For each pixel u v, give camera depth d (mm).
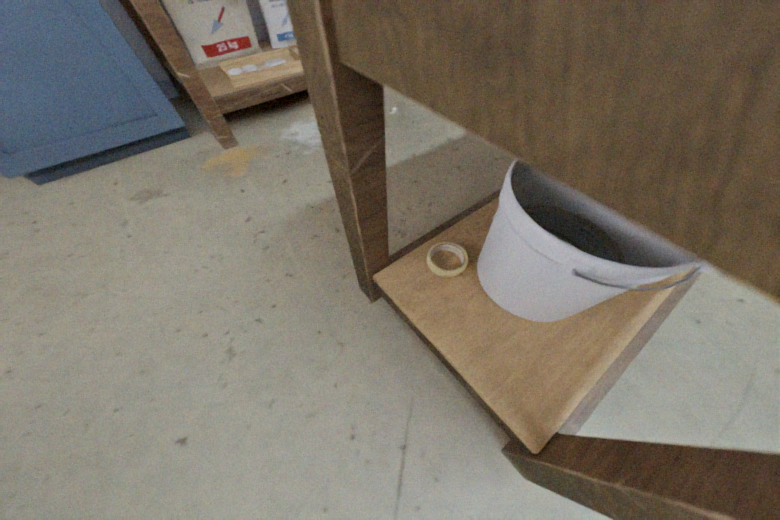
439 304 566
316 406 596
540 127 139
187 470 532
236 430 570
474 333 531
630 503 260
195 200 968
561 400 464
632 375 636
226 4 1092
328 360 653
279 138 1196
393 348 670
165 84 1354
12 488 515
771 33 76
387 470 533
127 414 586
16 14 716
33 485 518
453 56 155
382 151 357
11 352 660
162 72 1325
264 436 564
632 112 108
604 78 109
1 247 844
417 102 197
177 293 754
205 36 1108
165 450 550
